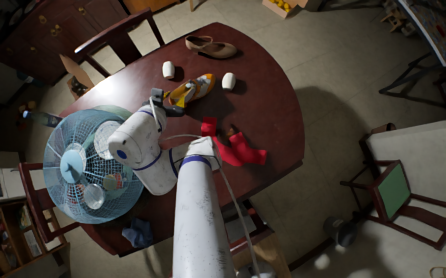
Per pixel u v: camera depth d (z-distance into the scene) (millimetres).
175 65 765
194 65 764
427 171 802
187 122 730
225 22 1642
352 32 1652
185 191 292
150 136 395
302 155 711
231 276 164
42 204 587
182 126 728
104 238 663
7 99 1448
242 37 784
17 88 1466
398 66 1605
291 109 737
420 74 977
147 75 760
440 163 681
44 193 624
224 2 1684
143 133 375
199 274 155
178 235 216
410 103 1539
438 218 620
